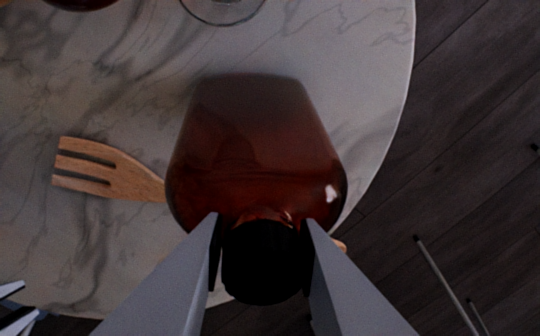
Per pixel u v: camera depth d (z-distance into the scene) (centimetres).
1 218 37.4
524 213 140.2
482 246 147.2
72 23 28.5
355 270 12.7
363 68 32.3
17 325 20.3
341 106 33.9
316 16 29.8
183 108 33.0
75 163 33.7
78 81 31.0
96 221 38.4
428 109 115.3
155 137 34.2
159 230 39.5
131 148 34.6
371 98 33.7
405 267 149.3
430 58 107.0
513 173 130.0
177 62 30.9
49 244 39.6
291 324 161.9
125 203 37.5
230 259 14.3
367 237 139.6
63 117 32.5
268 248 14.1
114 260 41.2
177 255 12.7
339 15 29.9
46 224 38.2
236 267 14.3
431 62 107.7
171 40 30.0
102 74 30.9
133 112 32.8
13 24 28.0
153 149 34.8
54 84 30.9
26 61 29.6
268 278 14.5
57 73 30.4
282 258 14.2
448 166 126.5
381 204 132.5
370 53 31.6
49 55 29.6
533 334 185.7
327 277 12.1
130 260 41.3
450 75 110.0
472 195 133.6
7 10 27.3
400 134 119.1
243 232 15.0
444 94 113.0
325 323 11.3
